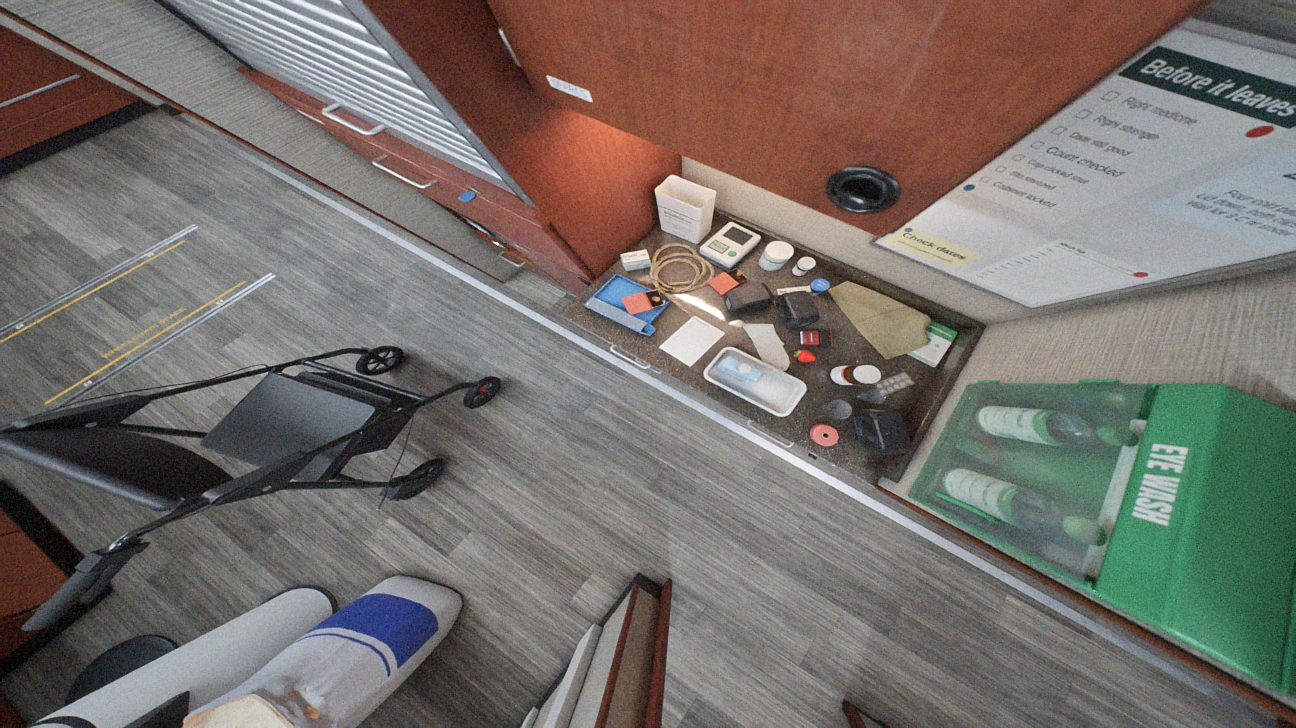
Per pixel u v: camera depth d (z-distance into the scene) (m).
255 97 0.751
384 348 1.582
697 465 1.541
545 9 0.285
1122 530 0.303
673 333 0.870
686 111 0.312
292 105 0.754
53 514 1.421
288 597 1.270
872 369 0.701
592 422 1.606
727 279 0.899
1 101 1.951
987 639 1.316
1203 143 0.348
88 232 1.970
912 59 0.189
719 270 0.946
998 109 0.190
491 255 1.661
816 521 1.462
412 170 0.749
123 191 2.092
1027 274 0.618
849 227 0.761
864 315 0.889
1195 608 0.251
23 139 2.071
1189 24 0.286
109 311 1.781
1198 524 0.272
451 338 1.757
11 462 1.494
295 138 0.845
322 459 1.050
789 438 0.774
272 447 1.057
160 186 2.112
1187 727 1.228
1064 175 0.439
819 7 0.189
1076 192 0.451
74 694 1.190
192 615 1.300
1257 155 0.337
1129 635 1.329
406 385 1.658
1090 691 1.262
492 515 1.449
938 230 0.628
